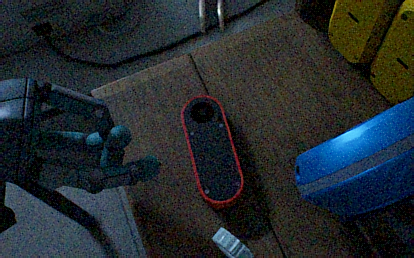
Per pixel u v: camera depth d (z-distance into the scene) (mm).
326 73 493
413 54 390
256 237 427
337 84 486
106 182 377
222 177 432
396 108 322
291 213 433
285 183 446
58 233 1360
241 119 478
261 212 436
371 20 413
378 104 473
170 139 474
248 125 474
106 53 718
